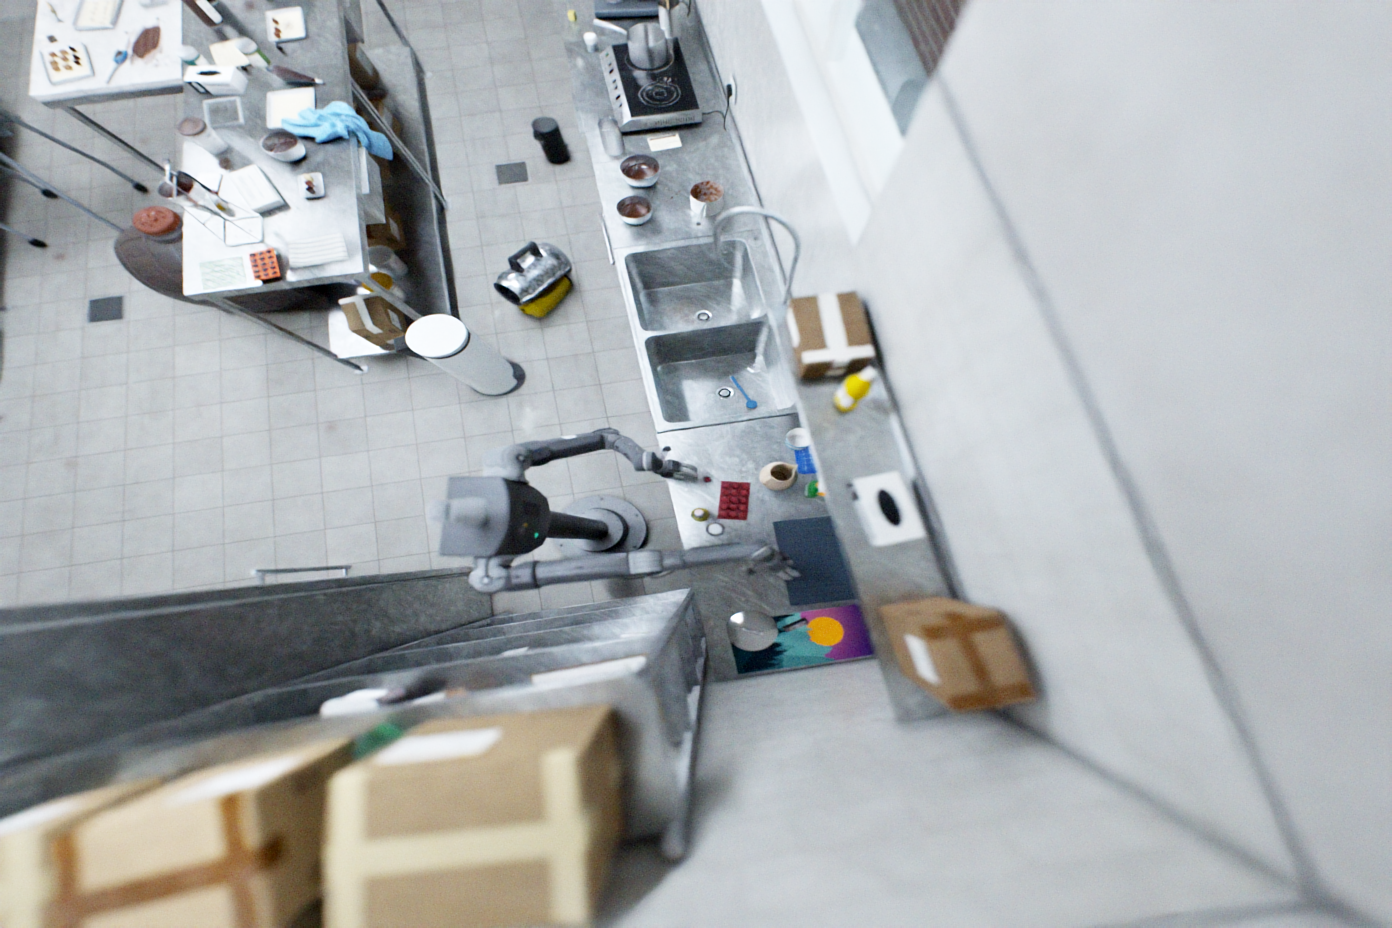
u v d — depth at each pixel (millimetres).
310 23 2223
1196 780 591
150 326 2879
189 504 2628
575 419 2716
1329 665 430
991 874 581
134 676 968
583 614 1879
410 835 577
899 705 1033
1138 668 636
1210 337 457
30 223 3055
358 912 559
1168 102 443
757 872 644
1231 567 492
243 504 2625
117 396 2778
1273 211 389
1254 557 468
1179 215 457
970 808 714
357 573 2534
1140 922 489
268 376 2796
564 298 2892
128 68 2173
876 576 1095
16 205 3088
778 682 1462
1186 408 496
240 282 1914
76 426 2739
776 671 1564
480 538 1202
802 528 1662
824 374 1195
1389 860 422
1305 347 391
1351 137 338
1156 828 618
